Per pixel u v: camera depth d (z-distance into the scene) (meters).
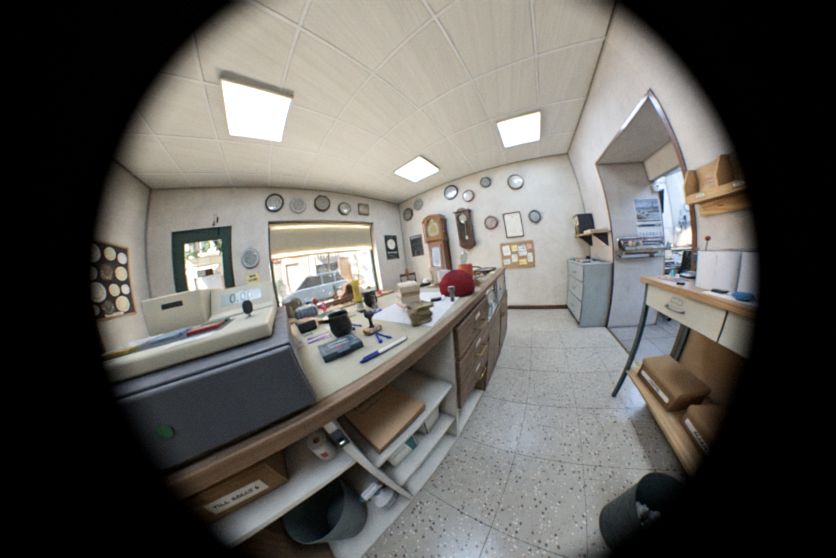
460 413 0.724
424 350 0.339
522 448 0.395
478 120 1.136
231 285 0.993
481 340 0.703
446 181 2.835
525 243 2.222
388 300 0.824
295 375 0.127
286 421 0.095
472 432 0.614
